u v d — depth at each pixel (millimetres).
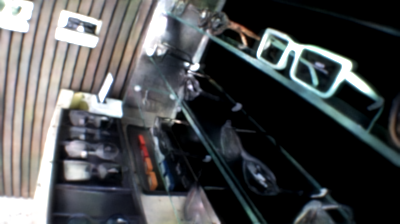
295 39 475
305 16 459
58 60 1009
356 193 312
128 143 723
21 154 1165
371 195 292
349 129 344
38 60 968
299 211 391
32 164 1200
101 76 1135
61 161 495
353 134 337
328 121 381
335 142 362
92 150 591
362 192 304
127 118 854
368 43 334
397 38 292
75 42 993
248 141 545
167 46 751
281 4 526
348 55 365
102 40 1051
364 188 303
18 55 917
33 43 941
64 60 1040
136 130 801
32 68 973
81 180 488
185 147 798
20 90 993
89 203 445
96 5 962
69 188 449
